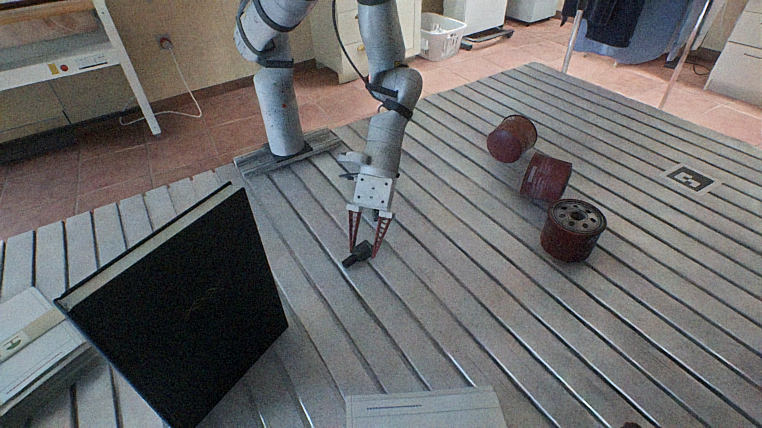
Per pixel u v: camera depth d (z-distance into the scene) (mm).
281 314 664
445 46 3705
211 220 471
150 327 450
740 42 2824
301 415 596
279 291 769
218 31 3169
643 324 671
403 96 754
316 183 1001
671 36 1688
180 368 511
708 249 787
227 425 578
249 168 1027
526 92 1325
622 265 766
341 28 3147
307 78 3613
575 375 611
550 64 3619
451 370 625
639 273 755
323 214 913
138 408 602
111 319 406
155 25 2920
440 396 589
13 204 2407
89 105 2960
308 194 969
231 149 2768
